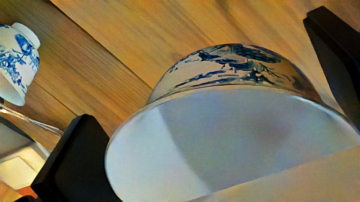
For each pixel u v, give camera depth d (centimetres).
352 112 7.9
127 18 21.1
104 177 11.4
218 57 10.2
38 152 157.1
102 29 23.6
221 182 13.5
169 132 13.9
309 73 16.2
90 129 12.0
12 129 159.4
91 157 11.2
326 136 10.4
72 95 37.4
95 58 27.5
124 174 11.5
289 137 12.8
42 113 51.4
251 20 15.8
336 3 12.6
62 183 9.5
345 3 12.3
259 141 13.8
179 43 20.2
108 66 27.4
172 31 19.7
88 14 23.1
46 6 25.3
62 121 48.5
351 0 12.1
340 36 7.2
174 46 20.7
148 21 20.2
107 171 10.8
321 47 8.4
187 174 13.5
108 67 27.5
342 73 7.1
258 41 16.6
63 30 26.8
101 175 11.3
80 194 9.9
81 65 30.1
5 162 154.5
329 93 16.5
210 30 17.9
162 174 12.9
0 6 29.9
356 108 7.1
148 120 12.5
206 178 13.6
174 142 14.0
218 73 9.2
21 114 52.1
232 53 10.2
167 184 12.9
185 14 18.0
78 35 26.1
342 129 8.4
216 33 17.8
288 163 12.4
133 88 28.0
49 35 28.9
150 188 12.4
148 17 19.9
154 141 13.1
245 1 15.2
